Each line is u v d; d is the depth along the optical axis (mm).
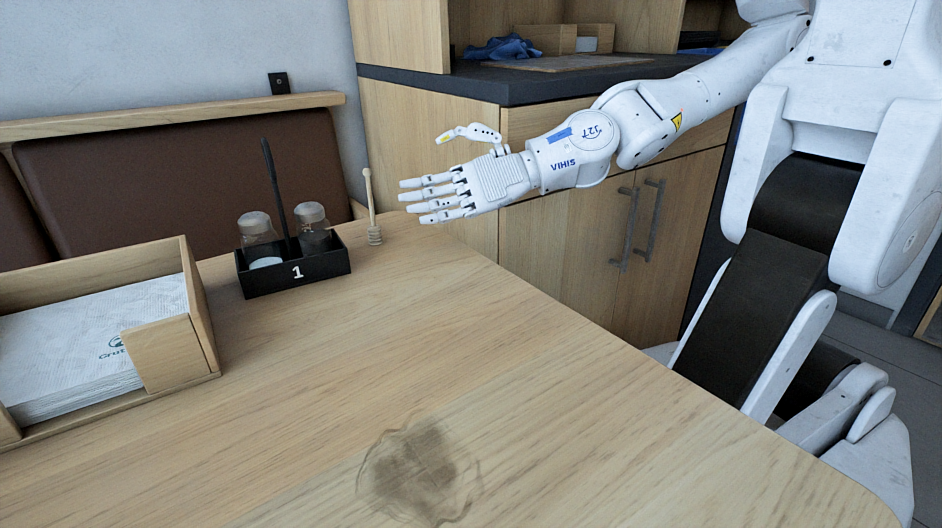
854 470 708
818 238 557
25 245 788
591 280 947
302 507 291
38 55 758
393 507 290
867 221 507
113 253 475
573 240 859
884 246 504
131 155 837
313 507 291
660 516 282
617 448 327
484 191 601
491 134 614
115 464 323
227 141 919
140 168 850
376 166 1128
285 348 435
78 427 353
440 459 321
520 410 361
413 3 774
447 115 786
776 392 630
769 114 566
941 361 1473
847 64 490
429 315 480
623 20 1171
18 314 444
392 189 1085
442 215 604
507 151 618
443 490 300
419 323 468
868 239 511
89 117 771
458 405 366
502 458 321
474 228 820
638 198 859
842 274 553
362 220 717
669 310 1223
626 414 355
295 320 476
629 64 865
